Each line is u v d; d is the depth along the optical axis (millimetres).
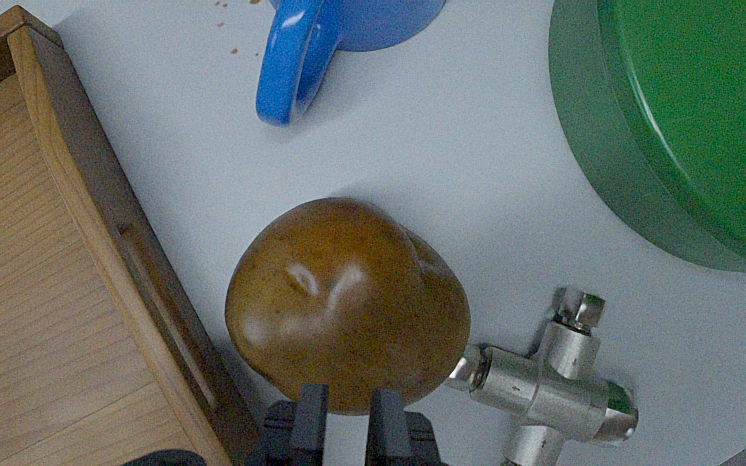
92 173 253
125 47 302
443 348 246
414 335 239
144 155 301
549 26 307
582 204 306
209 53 303
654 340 306
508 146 306
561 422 273
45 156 239
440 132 305
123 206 272
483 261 304
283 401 159
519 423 279
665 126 219
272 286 240
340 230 235
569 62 276
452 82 305
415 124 305
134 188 301
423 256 263
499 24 307
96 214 239
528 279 305
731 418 306
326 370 238
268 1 304
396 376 241
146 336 239
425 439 146
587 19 251
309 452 129
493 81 306
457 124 305
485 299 304
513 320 304
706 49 219
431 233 304
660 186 242
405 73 305
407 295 238
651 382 305
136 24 302
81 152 252
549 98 306
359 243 233
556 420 273
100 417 290
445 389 303
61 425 289
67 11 302
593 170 291
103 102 301
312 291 235
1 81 291
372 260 232
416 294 241
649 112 219
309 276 235
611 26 223
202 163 302
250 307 243
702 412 306
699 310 306
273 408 154
